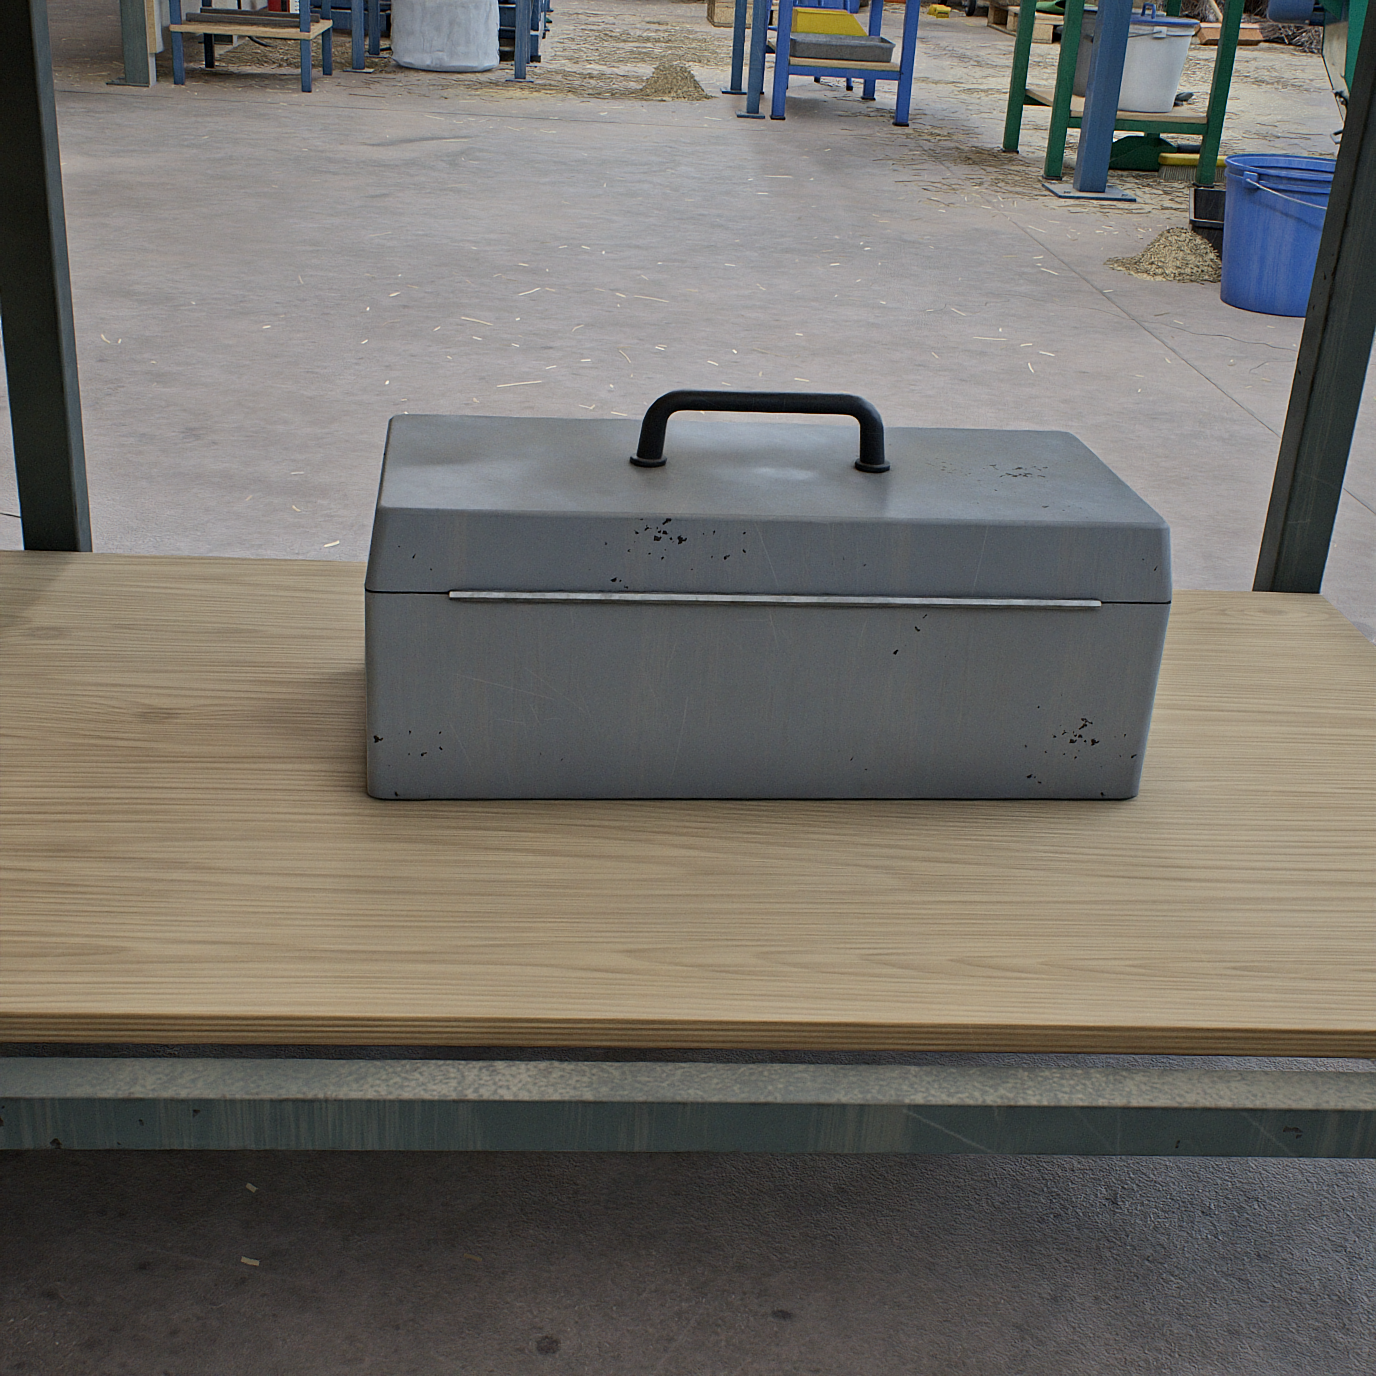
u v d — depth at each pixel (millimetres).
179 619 1243
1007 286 3617
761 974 881
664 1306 980
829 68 5898
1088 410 2767
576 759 1021
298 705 1128
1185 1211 1078
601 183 4509
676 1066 840
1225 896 979
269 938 885
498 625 983
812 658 1012
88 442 2319
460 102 5858
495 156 4818
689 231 3969
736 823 1021
